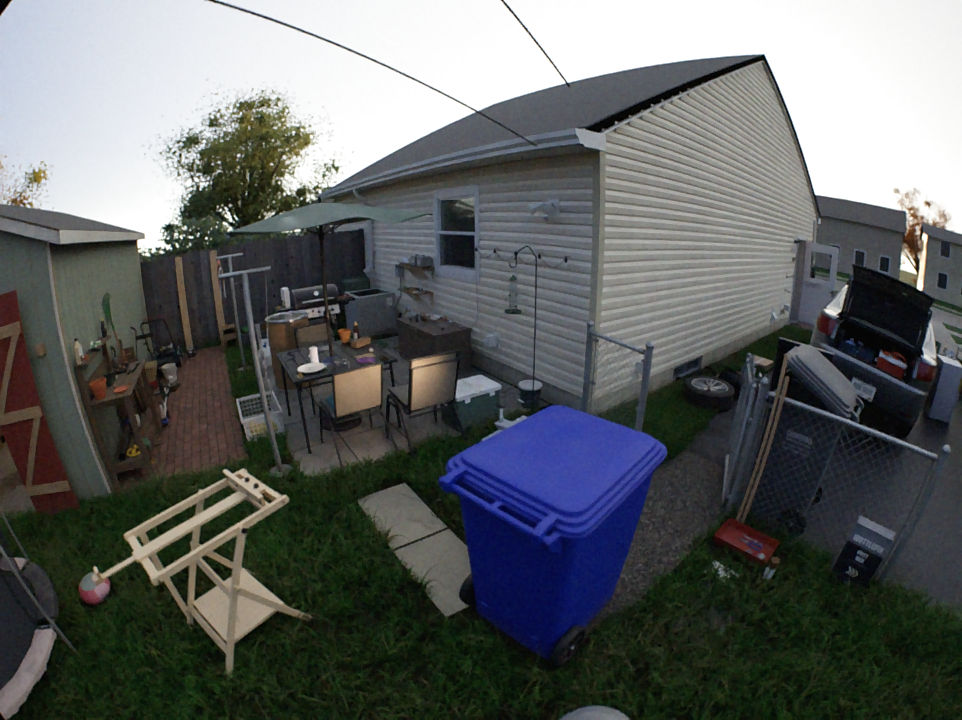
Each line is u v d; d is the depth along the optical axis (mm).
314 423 4266
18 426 1888
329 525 2570
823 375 2172
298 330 4645
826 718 1013
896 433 3471
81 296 2714
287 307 5697
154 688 1210
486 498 1624
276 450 3301
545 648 1762
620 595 2183
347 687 1547
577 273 4019
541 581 1601
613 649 1823
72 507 2254
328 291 5939
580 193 3737
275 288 7540
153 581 1195
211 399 4767
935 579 1487
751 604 1883
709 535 2497
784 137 6302
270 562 2225
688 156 4296
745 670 1512
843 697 1033
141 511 2521
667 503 2978
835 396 2068
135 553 1293
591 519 1415
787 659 1439
